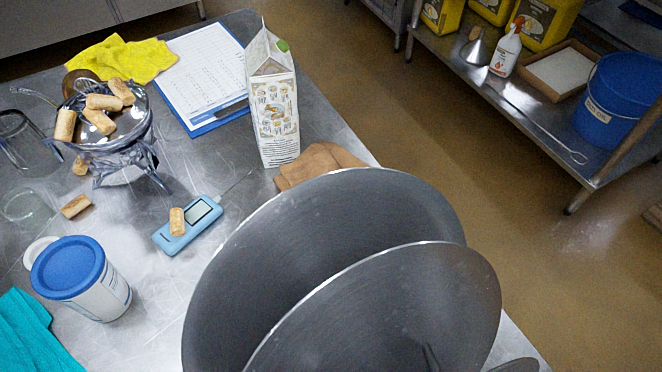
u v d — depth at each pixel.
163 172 0.779
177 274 0.662
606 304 1.493
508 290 1.525
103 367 0.583
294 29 2.449
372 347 0.379
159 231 0.685
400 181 0.403
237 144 0.817
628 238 1.643
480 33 1.848
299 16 2.523
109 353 0.594
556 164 1.857
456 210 1.724
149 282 0.655
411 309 0.378
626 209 1.719
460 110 2.055
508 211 1.719
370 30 2.436
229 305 0.371
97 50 0.918
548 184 1.795
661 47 1.909
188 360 0.368
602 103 1.506
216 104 0.874
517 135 1.957
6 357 0.573
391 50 2.328
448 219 0.447
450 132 1.972
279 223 0.362
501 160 1.873
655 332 1.435
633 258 1.594
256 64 0.604
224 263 0.352
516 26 1.669
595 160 1.588
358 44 2.362
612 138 1.563
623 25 2.008
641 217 1.695
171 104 0.877
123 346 0.599
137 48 0.965
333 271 0.411
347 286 0.324
